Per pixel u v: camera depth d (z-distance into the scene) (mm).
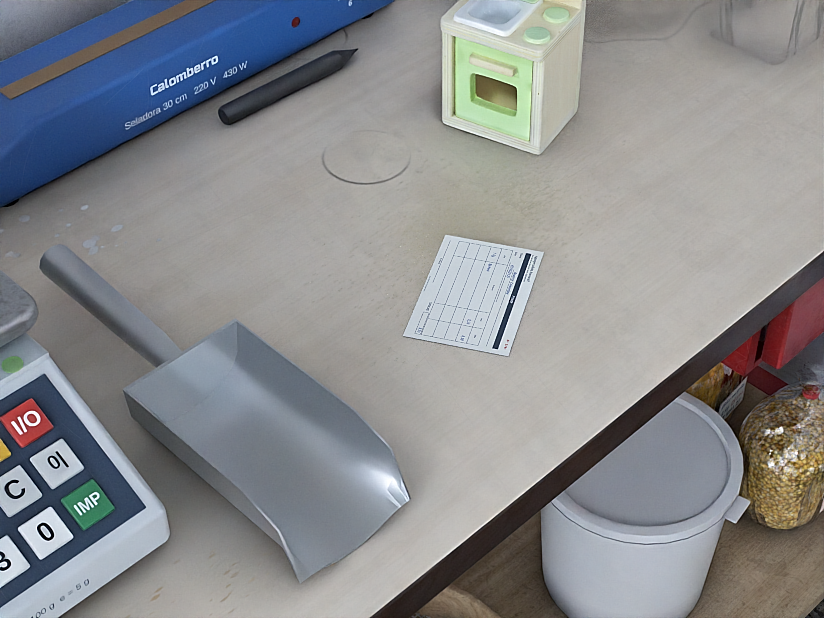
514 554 1640
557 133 1115
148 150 1109
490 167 1089
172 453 888
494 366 939
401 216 1049
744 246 1021
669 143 1108
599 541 1446
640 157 1096
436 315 973
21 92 1056
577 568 1502
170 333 964
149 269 1011
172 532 845
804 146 1103
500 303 981
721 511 1434
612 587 1493
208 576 822
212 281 1001
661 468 1480
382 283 997
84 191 1074
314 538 837
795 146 1103
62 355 951
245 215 1052
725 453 1494
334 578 820
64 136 1057
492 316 971
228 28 1122
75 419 813
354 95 1158
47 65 1083
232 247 1026
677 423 1524
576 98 1126
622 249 1020
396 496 848
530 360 942
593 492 1459
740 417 1786
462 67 1085
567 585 1538
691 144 1107
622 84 1165
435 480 871
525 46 1036
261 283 999
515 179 1078
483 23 1051
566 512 1443
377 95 1158
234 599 810
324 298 987
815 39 1208
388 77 1176
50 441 803
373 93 1160
